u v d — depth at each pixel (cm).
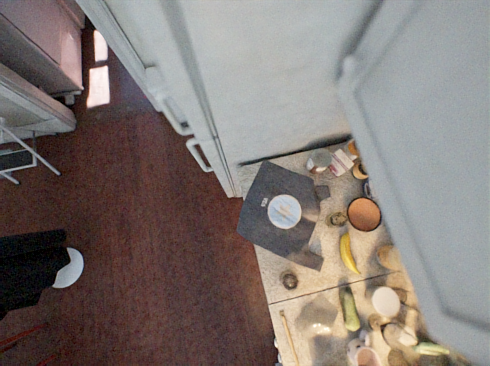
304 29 43.0
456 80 30.8
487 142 28.9
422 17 33.6
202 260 184.1
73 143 211.5
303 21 41.3
